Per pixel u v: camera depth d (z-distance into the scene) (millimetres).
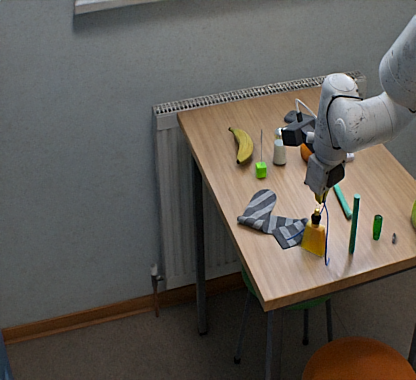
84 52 1851
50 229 2078
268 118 1839
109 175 2064
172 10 1885
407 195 1510
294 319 2286
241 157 1608
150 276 2302
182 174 2040
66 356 2155
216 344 2199
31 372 2092
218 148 1707
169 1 1869
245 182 1572
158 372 2099
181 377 2081
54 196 2030
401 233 1391
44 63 1824
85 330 2258
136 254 2239
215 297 2392
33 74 1827
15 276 2112
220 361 2135
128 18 1851
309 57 2114
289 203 1495
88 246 2158
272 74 2097
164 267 2213
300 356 2142
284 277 1287
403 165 2476
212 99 1993
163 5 1869
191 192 2084
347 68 2184
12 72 1801
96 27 1830
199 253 2067
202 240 2047
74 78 1877
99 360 2142
